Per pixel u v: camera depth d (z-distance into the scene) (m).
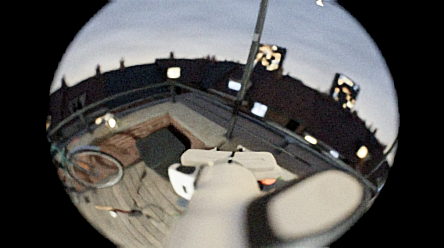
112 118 0.607
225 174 0.100
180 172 0.111
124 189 0.638
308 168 1.448
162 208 0.660
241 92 0.653
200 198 0.069
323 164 1.515
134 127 0.883
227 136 0.929
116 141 0.714
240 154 0.209
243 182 0.088
